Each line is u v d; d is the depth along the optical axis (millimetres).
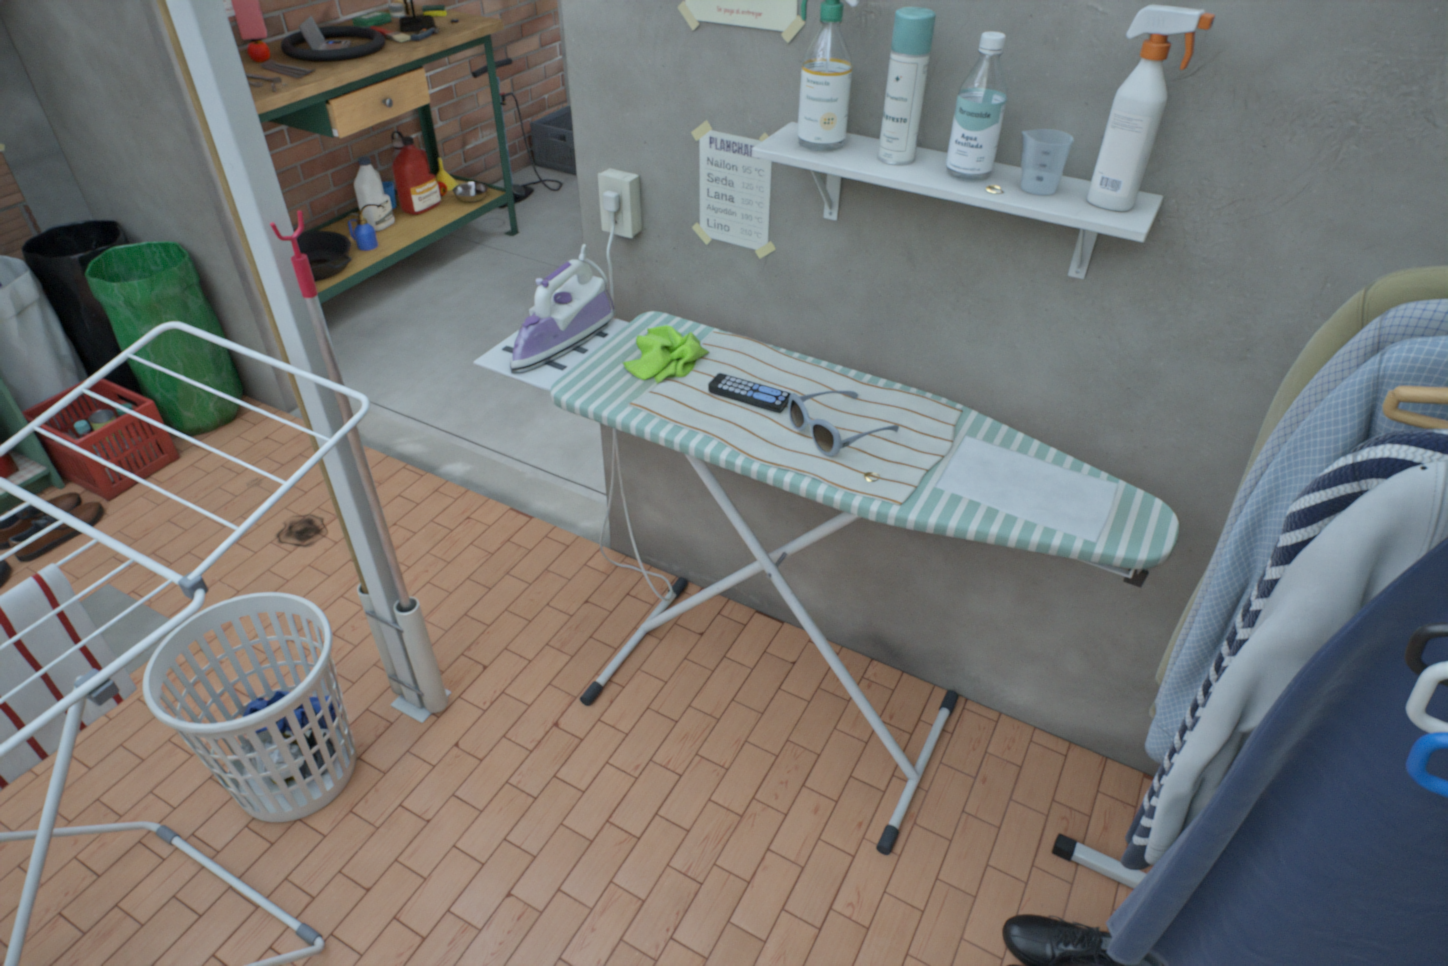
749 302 1866
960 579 2010
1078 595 1877
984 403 1731
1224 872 866
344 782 1996
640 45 1662
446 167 4251
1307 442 862
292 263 1423
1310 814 754
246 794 1851
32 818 1944
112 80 2502
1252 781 743
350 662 2272
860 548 2107
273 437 2963
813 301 1789
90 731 2110
